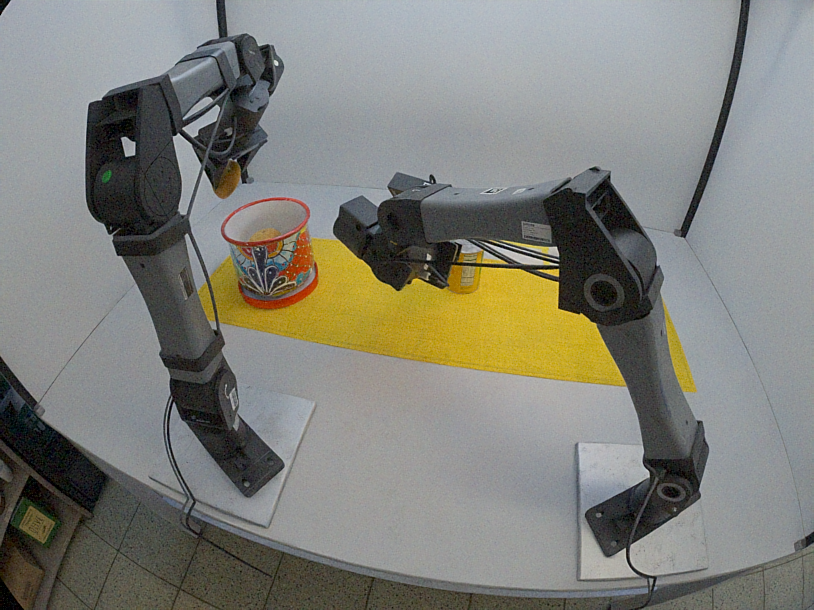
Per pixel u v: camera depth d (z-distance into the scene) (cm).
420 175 110.4
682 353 66.7
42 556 67.4
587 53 78.5
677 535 39.1
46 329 52.6
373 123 102.1
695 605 78.6
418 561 40.4
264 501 44.0
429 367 64.4
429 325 71.7
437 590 94.7
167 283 33.0
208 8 77.7
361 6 80.5
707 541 38.2
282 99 100.5
